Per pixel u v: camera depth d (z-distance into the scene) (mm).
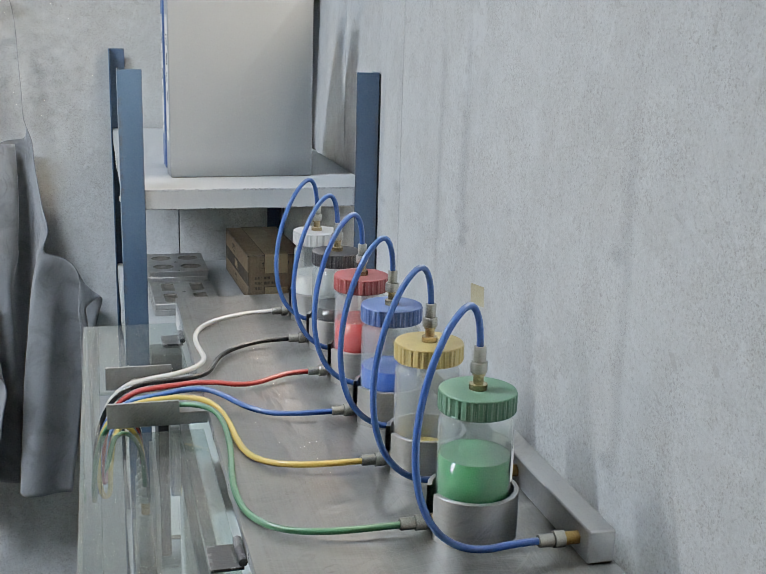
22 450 2485
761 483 727
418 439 802
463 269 1309
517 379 1151
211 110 1712
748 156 727
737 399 751
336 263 1303
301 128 1762
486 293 1234
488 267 1224
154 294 2146
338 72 1937
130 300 1633
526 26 1090
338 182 1722
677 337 826
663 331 846
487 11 1196
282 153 1763
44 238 2386
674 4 811
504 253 1174
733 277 750
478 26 1225
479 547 818
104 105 2433
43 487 2498
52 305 2450
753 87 718
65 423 2536
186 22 1667
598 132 943
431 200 1424
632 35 876
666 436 848
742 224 737
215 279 2378
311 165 1784
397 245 1598
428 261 1448
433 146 1407
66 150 2436
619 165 907
